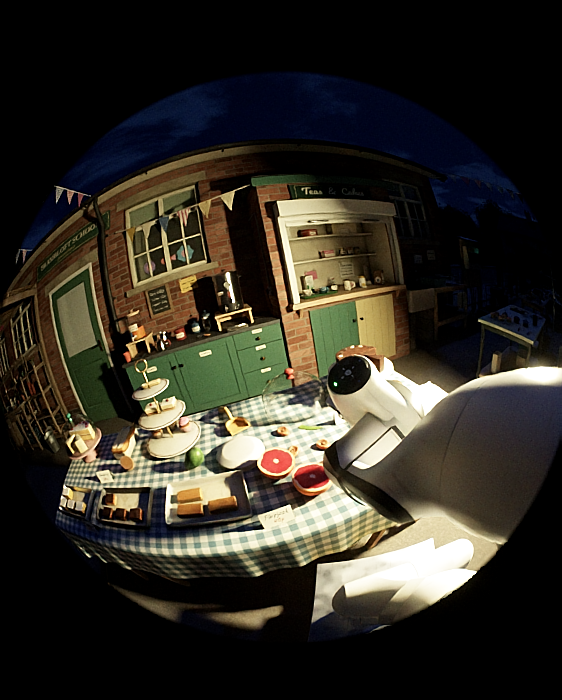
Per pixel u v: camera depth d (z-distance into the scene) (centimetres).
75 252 184.9
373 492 17.2
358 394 33.3
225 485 67.6
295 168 236.7
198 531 50.5
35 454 158.6
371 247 283.1
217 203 231.1
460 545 17.6
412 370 253.2
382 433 31.4
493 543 39.3
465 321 325.6
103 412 263.0
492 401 8.5
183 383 228.8
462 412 10.9
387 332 269.0
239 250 257.9
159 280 238.1
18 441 138.8
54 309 194.8
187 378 228.5
